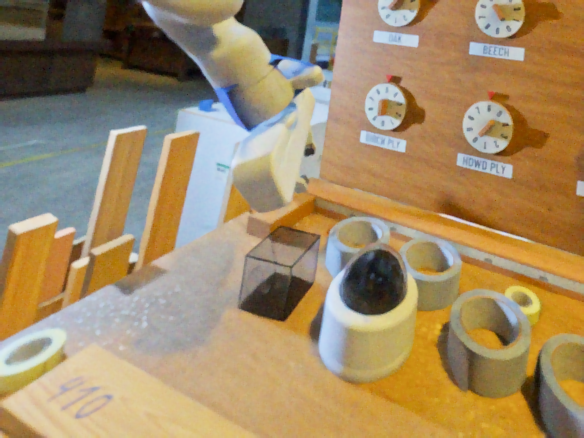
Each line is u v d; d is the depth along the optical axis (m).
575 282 0.571
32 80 3.948
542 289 0.585
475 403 0.389
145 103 4.296
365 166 0.865
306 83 0.450
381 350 0.404
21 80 3.865
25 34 3.861
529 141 0.746
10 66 3.777
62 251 0.787
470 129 0.779
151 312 0.457
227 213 0.718
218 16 0.346
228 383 0.380
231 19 0.417
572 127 0.722
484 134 0.741
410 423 0.362
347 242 0.638
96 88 4.728
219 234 0.631
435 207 0.797
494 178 0.762
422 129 0.827
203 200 1.367
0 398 0.342
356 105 0.891
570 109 0.727
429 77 0.835
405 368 0.421
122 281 0.501
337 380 0.397
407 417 0.367
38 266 0.603
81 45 4.257
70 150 2.780
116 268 0.535
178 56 5.925
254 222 0.640
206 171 1.378
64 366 0.361
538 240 0.720
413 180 0.821
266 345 0.429
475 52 0.804
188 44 0.376
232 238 0.624
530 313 0.505
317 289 0.528
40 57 3.993
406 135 0.838
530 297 0.538
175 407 0.336
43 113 3.540
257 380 0.387
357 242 0.648
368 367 0.399
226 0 0.346
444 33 0.834
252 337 0.438
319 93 2.135
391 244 0.660
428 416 0.371
